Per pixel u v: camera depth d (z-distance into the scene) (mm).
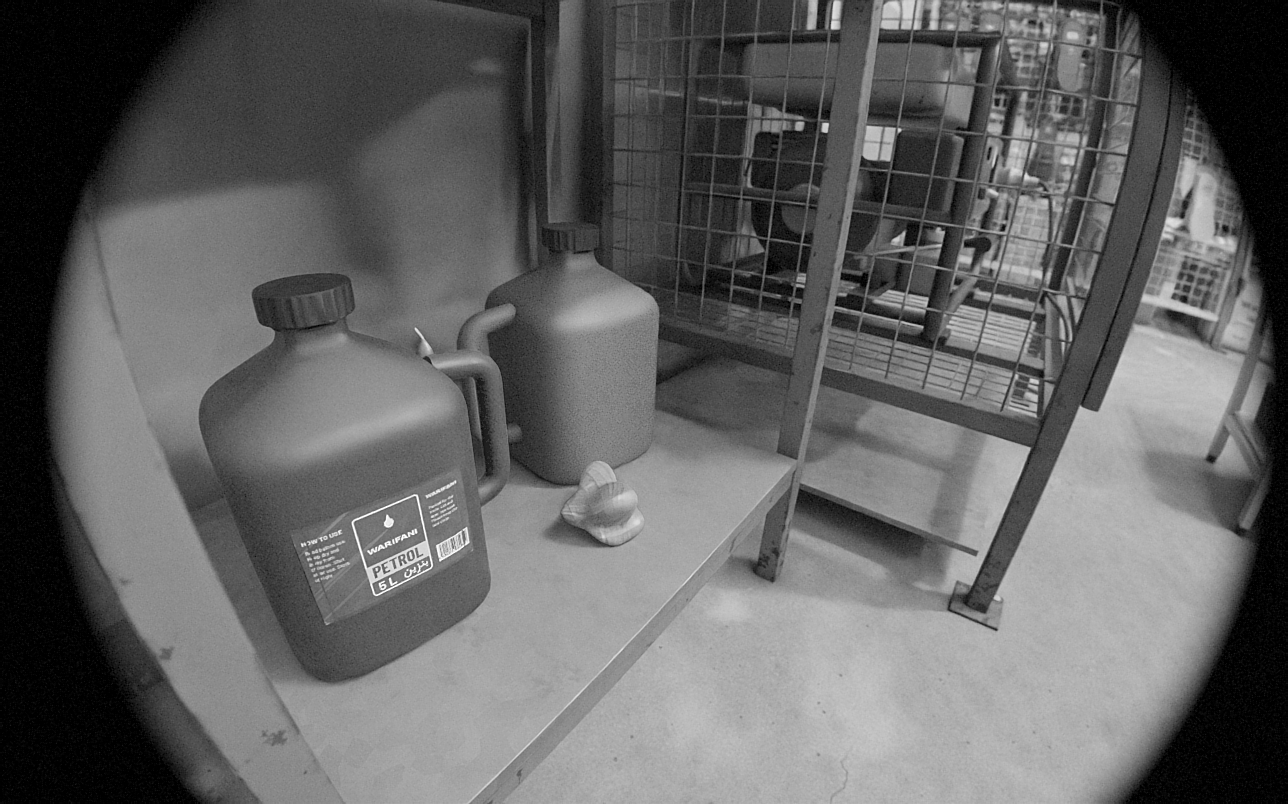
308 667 352
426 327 732
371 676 371
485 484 486
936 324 754
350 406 315
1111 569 797
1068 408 572
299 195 545
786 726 569
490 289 802
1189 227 1836
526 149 777
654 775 516
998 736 551
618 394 583
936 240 858
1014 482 1026
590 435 576
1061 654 650
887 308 879
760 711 586
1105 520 916
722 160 1227
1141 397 1453
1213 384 1600
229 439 284
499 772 318
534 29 674
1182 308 2032
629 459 637
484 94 690
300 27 484
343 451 303
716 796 498
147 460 127
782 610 722
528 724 349
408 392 339
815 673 633
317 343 325
